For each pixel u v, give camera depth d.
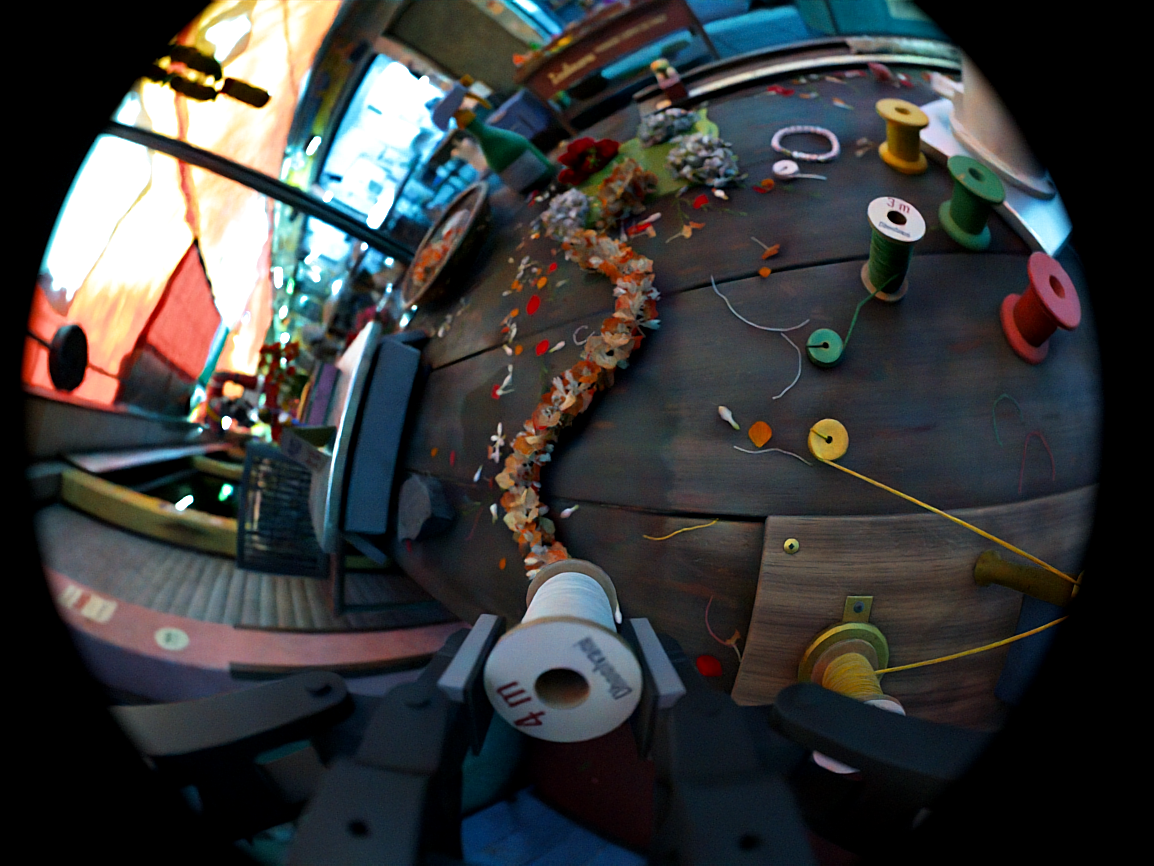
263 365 0.535
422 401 0.470
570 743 0.773
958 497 0.068
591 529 0.214
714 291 0.197
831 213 0.140
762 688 0.097
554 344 0.293
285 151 1.994
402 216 3.352
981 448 0.061
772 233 0.172
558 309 0.303
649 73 1.318
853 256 0.130
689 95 0.247
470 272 0.494
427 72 1.914
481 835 0.405
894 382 0.107
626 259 0.225
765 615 0.113
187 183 0.633
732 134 0.208
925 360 0.093
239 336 3.842
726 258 0.195
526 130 1.988
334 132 2.557
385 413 0.411
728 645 0.129
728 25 1.174
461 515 0.321
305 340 1.123
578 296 0.289
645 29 0.948
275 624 0.650
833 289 0.139
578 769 0.703
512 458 0.248
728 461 0.166
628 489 0.204
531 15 1.384
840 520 0.104
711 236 0.207
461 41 1.637
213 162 0.239
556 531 0.233
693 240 0.217
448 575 0.312
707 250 0.207
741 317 0.178
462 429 0.363
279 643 0.439
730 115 0.214
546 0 1.488
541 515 0.248
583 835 0.453
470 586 0.283
